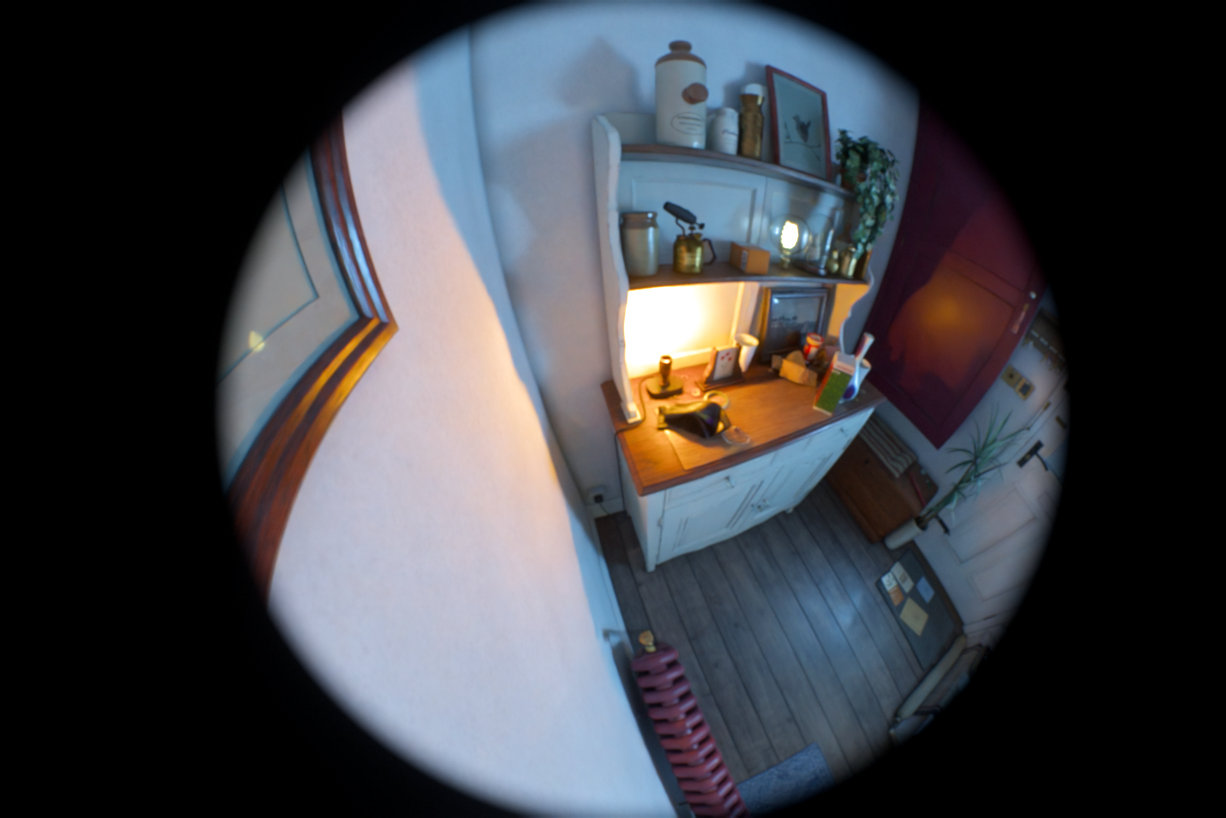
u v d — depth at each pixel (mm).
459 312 278
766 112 395
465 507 204
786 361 844
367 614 63
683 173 494
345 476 82
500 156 382
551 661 233
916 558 1104
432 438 180
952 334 700
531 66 250
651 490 598
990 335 520
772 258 721
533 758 92
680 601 1182
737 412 758
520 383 582
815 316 917
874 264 892
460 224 286
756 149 391
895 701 525
